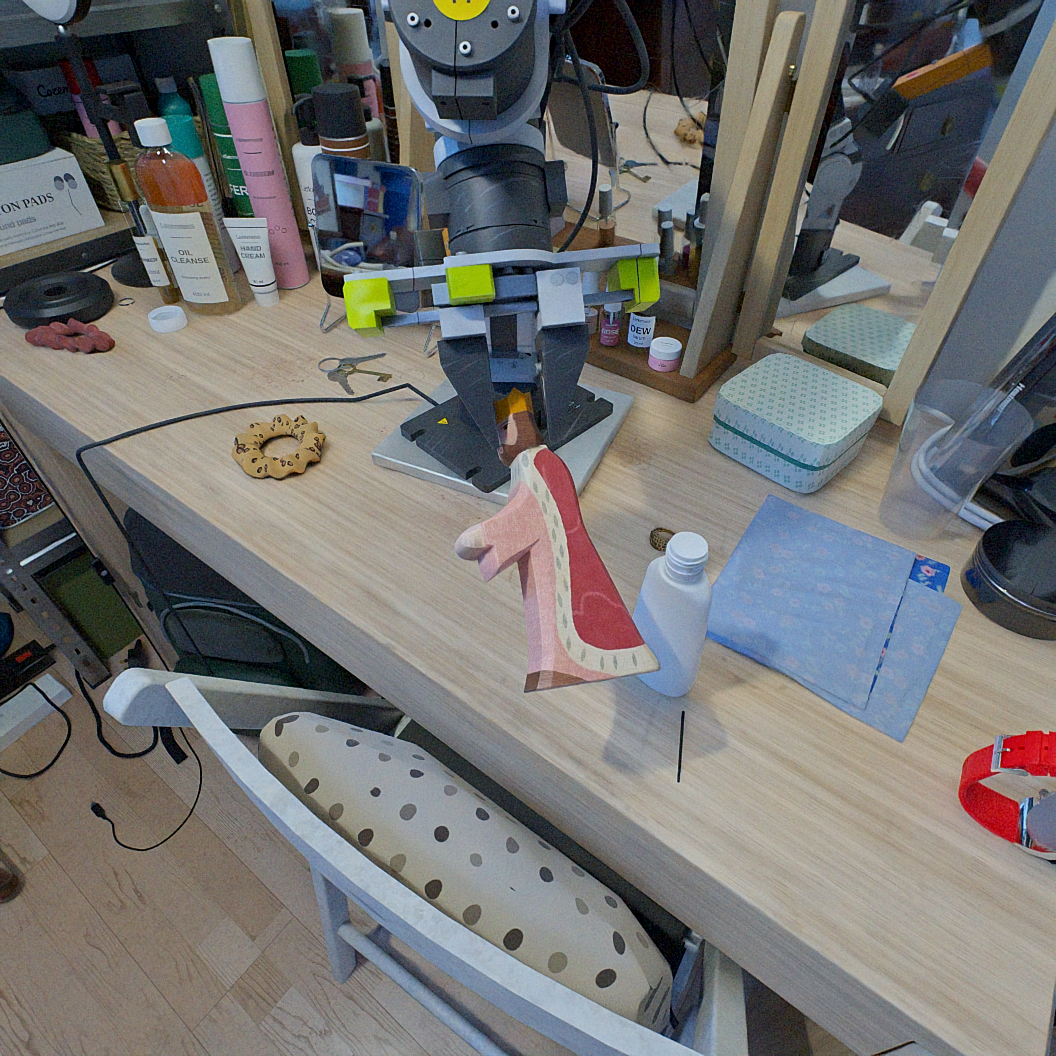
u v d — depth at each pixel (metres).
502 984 0.331
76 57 0.759
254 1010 0.941
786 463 0.603
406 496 0.604
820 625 0.500
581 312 0.338
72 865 1.075
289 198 0.838
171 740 1.226
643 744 0.434
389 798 0.449
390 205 0.695
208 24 1.061
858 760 0.428
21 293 0.823
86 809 1.139
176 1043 0.914
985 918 0.364
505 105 0.289
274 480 0.618
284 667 1.111
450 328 0.333
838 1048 0.492
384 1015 0.939
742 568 0.534
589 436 0.648
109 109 0.774
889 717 0.448
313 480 0.619
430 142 0.830
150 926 1.015
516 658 0.481
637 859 0.462
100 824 1.122
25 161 0.919
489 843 0.430
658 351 0.709
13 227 0.927
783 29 0.544
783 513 0.588
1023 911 0.366
